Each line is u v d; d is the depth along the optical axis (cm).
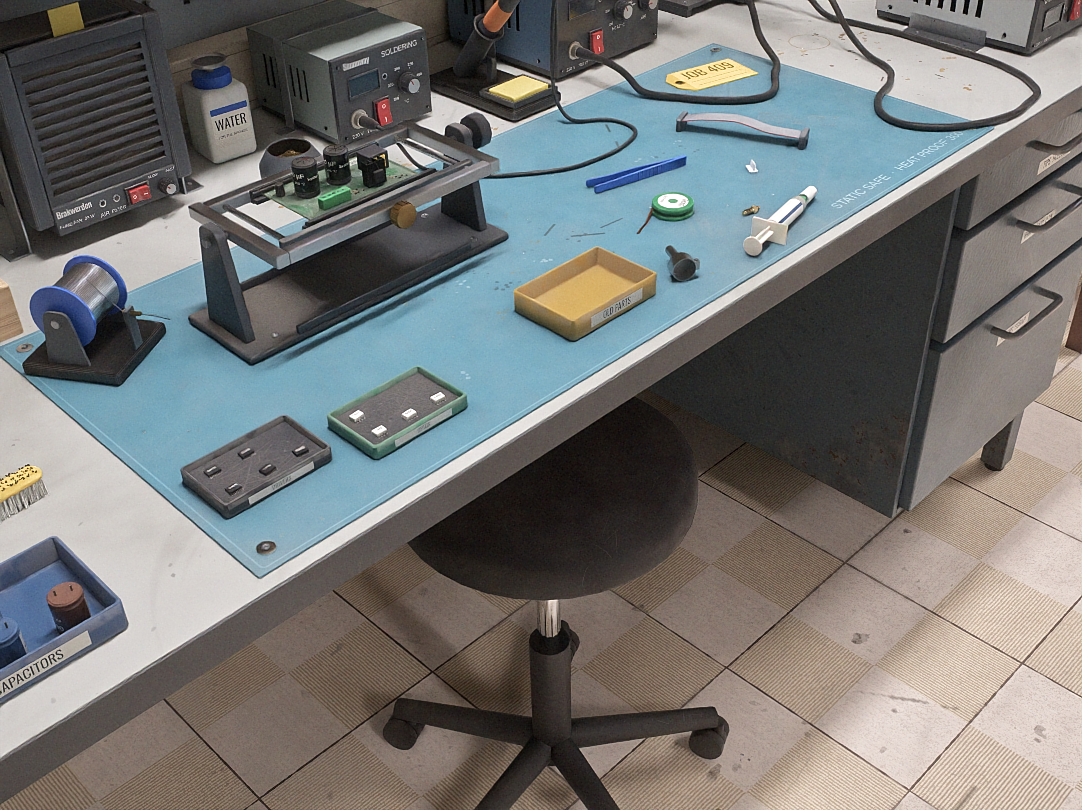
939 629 184.1
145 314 101.0
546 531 121.1
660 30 165.7
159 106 119.6
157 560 84.3
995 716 170.8
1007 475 212.4
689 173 129.9
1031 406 228.2
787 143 135.3
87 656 77.3
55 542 83.0
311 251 99.2
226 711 174.8
